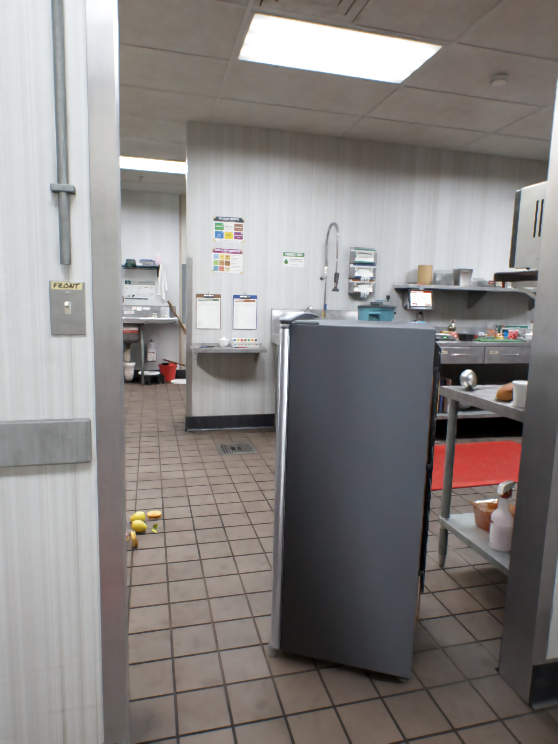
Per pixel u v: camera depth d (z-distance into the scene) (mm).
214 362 4561
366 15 2615
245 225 4453
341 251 4714
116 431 1094
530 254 1794
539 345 1461
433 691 1566
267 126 4314
